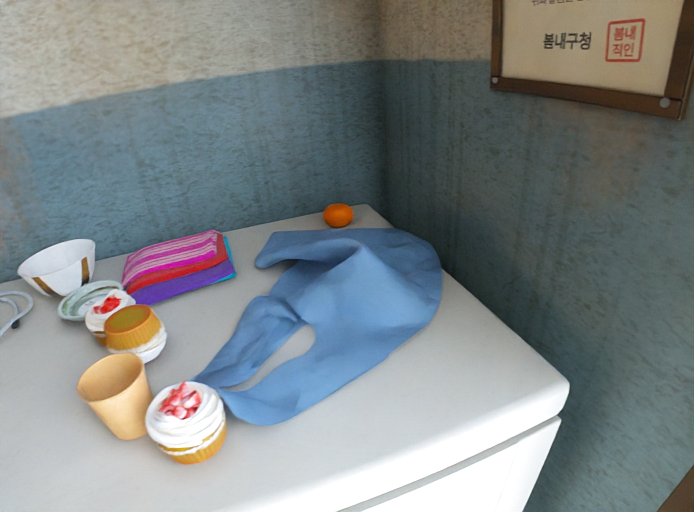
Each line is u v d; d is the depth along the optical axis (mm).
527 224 465
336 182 825
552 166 404
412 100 664
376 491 300
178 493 271
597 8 292
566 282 422
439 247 698
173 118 657
